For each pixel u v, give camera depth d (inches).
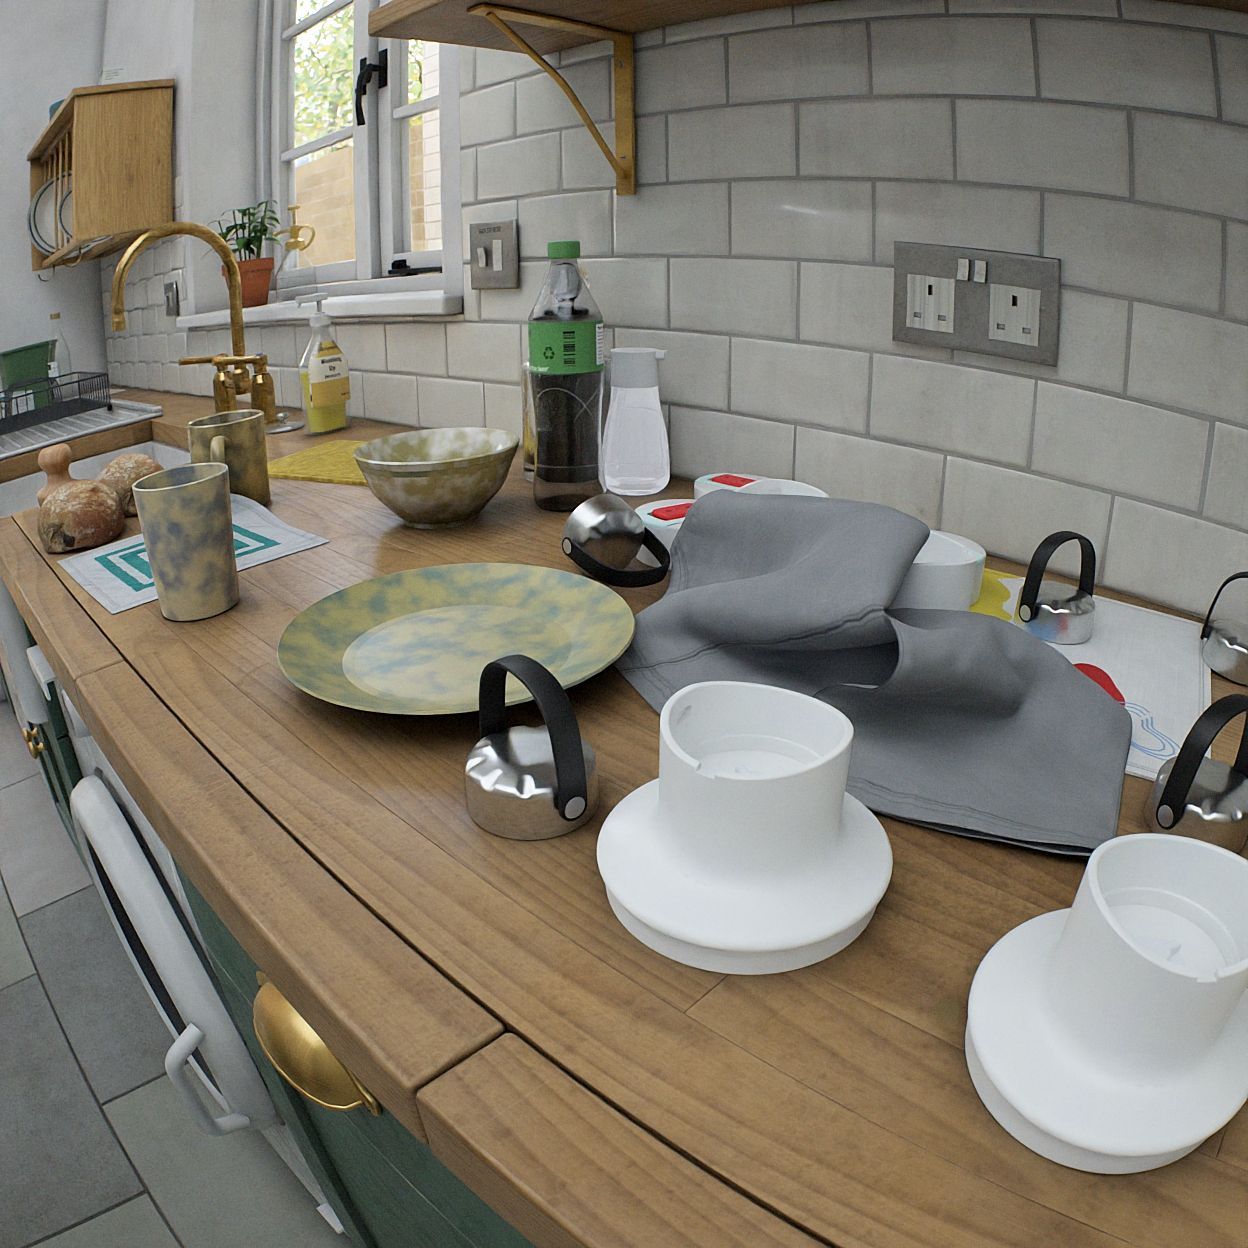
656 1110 9.09
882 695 16.24
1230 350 18.61
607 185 32.59
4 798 73.34
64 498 28.93
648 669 19.49
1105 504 23.16
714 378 32.30
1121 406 21.80
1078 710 15.80
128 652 20.85
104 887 37.10
